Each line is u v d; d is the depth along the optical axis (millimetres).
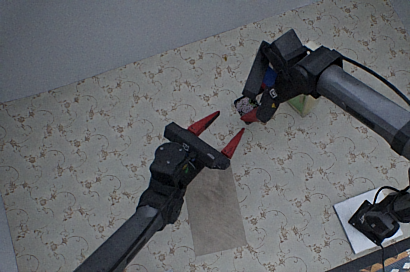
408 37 970
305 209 850
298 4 975
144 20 816
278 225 840
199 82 931
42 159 876
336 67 521
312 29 973
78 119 903
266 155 883
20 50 778
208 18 893
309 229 838
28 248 822
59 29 755
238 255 822
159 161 589
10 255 805
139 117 905
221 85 929
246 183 864
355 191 862
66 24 749
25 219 839
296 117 908
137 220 551
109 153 881
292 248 827
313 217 845
